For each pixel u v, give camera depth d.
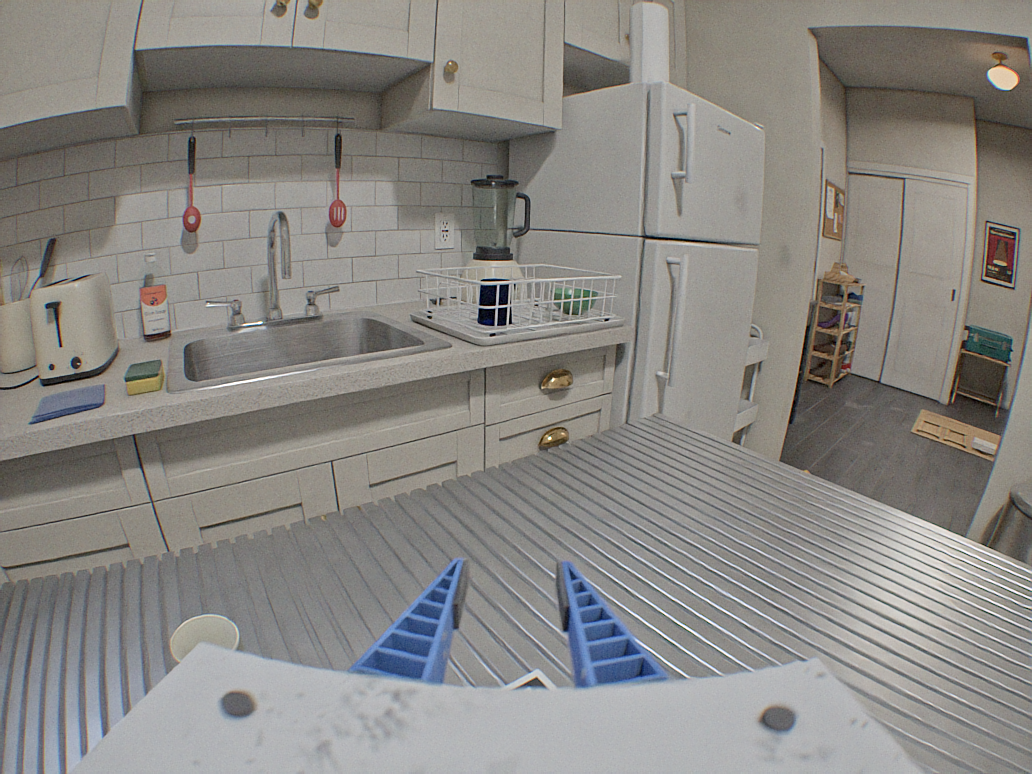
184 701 0.055
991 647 0.361
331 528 0.725
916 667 0.385
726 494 0.828
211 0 0.675
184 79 0.865
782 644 0.478
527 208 1.443
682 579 0.614
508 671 0.469
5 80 0.446
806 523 0.721
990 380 3.341
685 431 1.102
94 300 0.719
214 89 0.984
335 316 1.257
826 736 0.050
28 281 0.798
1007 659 0.331
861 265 3.894
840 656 0.439
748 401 2.046
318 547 0.675
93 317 0.716
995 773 0.195
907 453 2.463
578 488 0.856
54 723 0.257
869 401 3.408
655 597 0.582
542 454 0.982
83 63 0.556
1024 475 1.074
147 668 0.395
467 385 1.036
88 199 0.857
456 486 0.852
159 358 0.858
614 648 0.113
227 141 1.048
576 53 1.305
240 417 0.752
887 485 2.115
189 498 0.719
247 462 0.776
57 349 0.661
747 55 1.724
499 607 0.571
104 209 0.894
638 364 1.264
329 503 0.896
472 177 1.526
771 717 0.057
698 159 1.166
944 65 2.192
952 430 2.734
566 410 1.232
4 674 0.273
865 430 2.836
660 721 0.062
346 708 0.063
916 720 0.316
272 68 0.931
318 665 0.452
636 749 0.056
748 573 0.615
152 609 0.474
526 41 1.152
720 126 1.197
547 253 1.475
